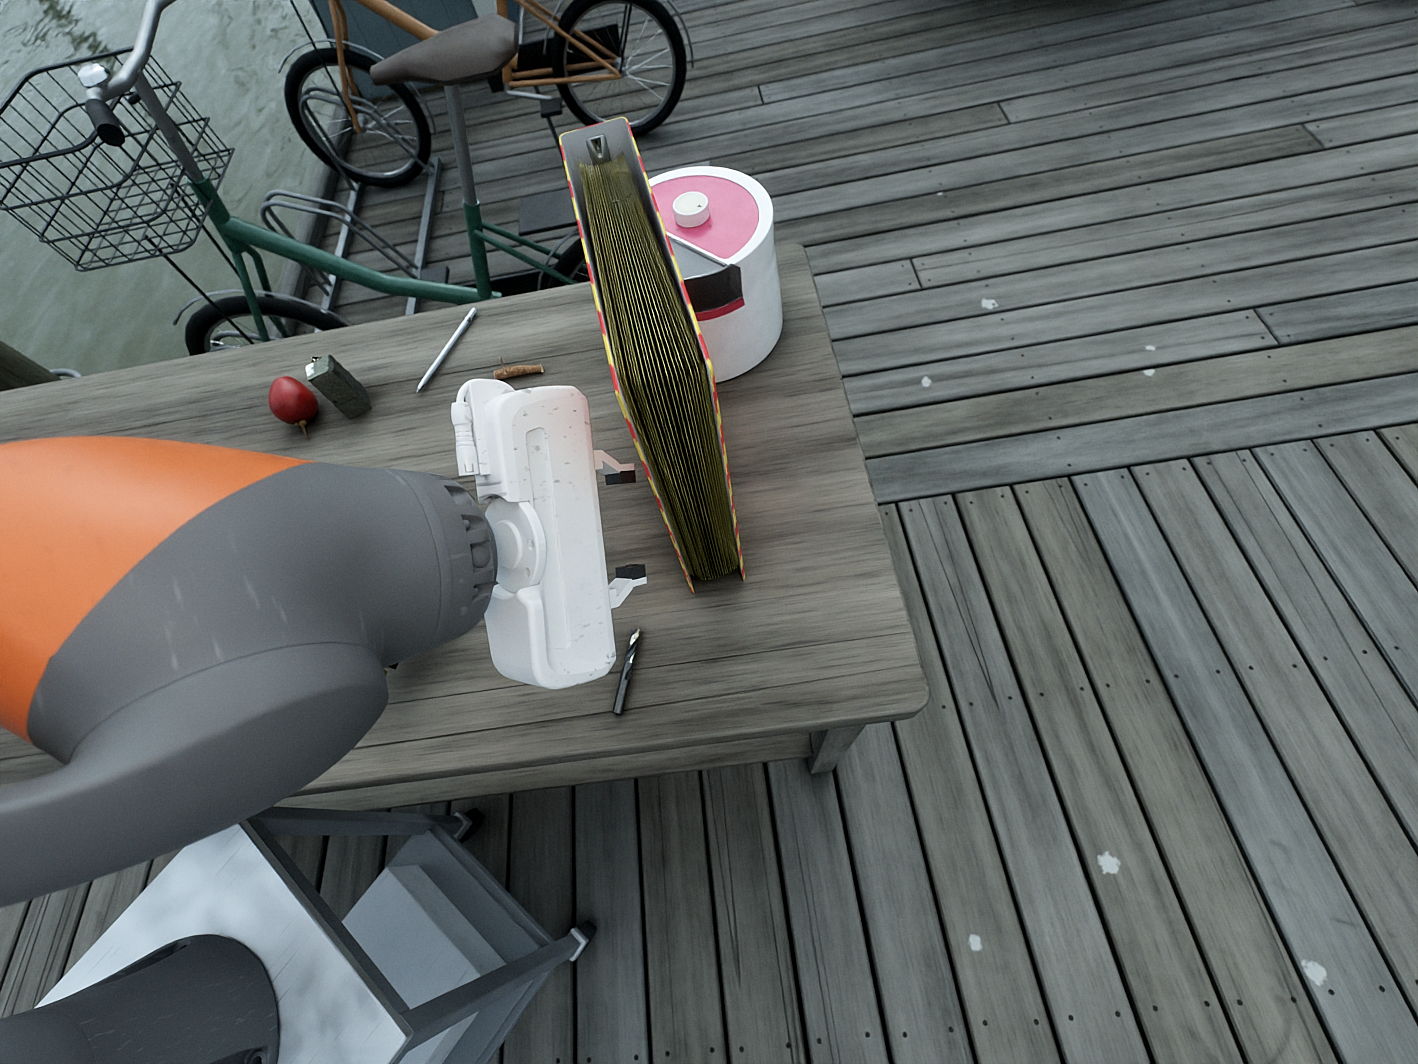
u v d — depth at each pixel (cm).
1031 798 122.2
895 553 149.9
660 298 38.5
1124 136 206.4
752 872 123.2
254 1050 61.6
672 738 54.0
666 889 123.9
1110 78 221.7
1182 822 117.0
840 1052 108.6
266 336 156.2
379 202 249.7
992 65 234.5
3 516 19.9
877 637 55.6
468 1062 97.5
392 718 58.5
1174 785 119.9
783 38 263.9
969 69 235.4
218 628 21.2
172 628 20.6
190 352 163.3
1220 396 157.1
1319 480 143.5
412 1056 90.5
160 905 70.3
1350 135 192.2
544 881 127.6
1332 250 173.1
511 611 37.4
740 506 63.8
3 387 207.3
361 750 57.4
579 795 134.3
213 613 21.2
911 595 144.6
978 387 168.5
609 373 74.7
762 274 63.3
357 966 65.5
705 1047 111.5
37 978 132.5
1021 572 143.3
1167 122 206.6
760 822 127.1
